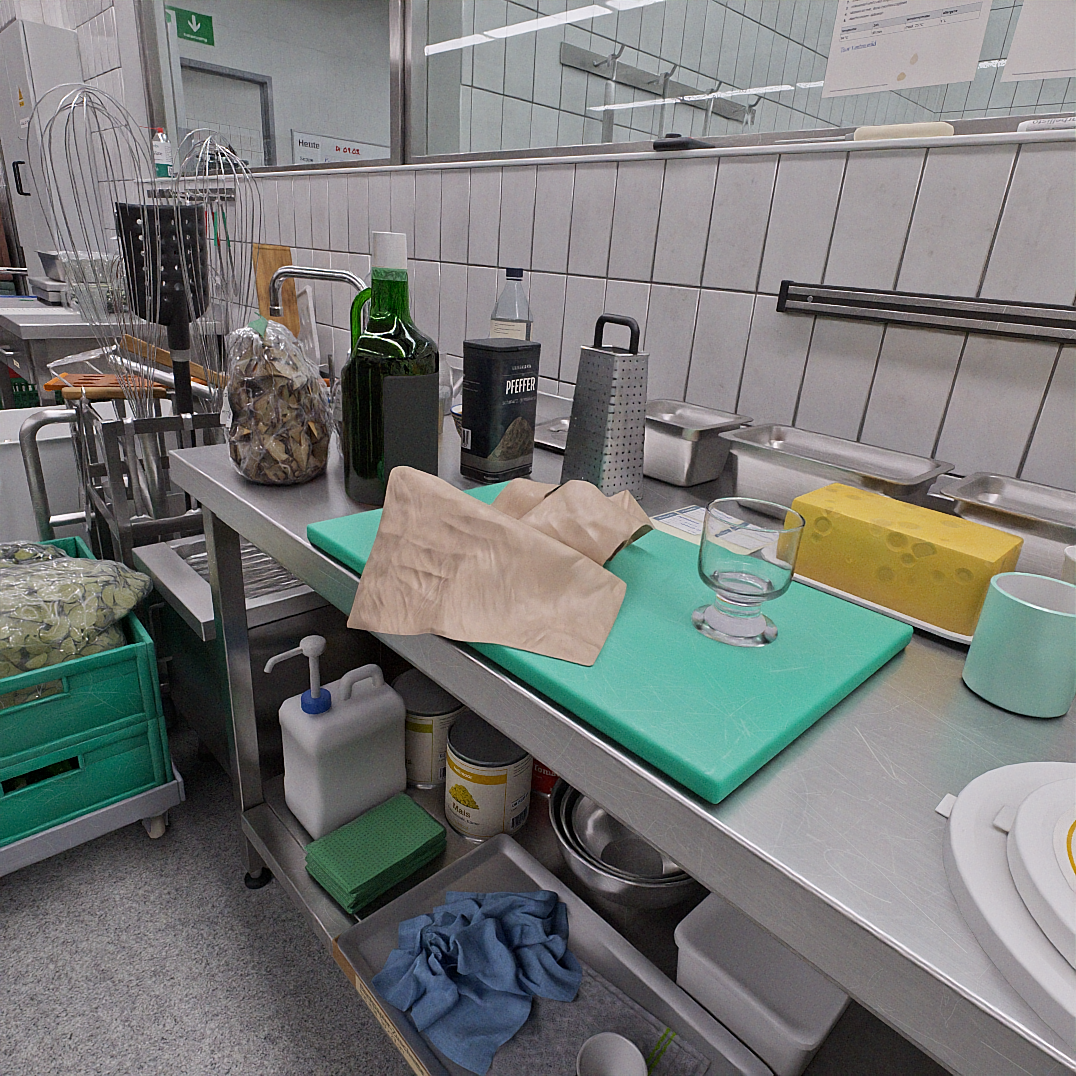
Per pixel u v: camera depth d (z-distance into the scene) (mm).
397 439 873
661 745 466
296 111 4636
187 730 1789
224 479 967
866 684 592
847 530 731
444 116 1841
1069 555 647
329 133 4821
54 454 1983
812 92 2806
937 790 475
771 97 2637
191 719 1537
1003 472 920
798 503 765
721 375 1188
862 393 1028
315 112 4718
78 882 1358
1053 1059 317
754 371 1144
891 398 1001
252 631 1289
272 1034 1124
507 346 953
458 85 1781
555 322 1436
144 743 1336
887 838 431
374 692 1256
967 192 886
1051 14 873
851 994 430
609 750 492
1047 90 3251
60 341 2336
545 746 542
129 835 1470
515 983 968
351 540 745
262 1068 1078
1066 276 833
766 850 416
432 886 1128
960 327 910
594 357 945
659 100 2252
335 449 1141
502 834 1230
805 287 1042
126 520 1518
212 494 968
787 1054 883
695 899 1177
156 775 1366
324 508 889
